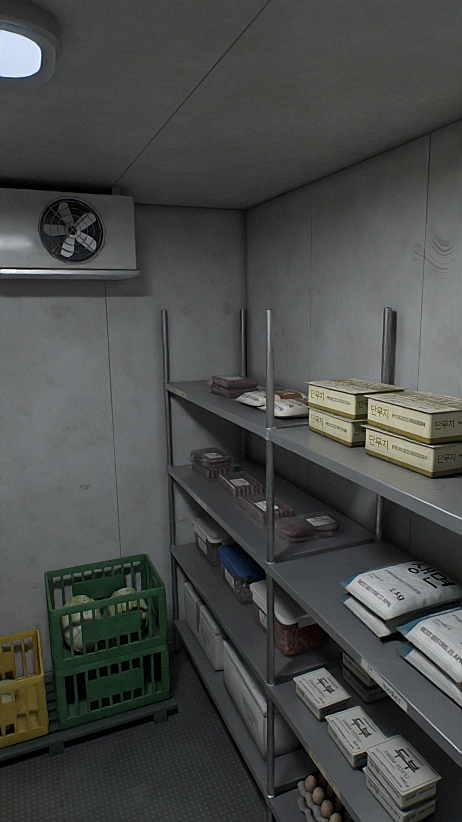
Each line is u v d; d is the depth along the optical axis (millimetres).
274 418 1705
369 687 1610
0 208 1919
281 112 1312
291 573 1573
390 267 1675
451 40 966
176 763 2164
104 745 2258
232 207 2549
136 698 2357
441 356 1509
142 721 2387
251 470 2570
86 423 2503
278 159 1730
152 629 2463
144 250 2470
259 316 2578
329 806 1630
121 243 2099
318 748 1468
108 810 1965
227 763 2161
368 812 1280
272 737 1750
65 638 2279
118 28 908
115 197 2062
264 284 2499
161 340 2573
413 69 1082
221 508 2089
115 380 2521
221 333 2684
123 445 2589
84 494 2556
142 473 2650
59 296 2363
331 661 1828
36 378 2384
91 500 2574
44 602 2571
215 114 1319
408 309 1617
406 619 1270
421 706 1045
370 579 1344
